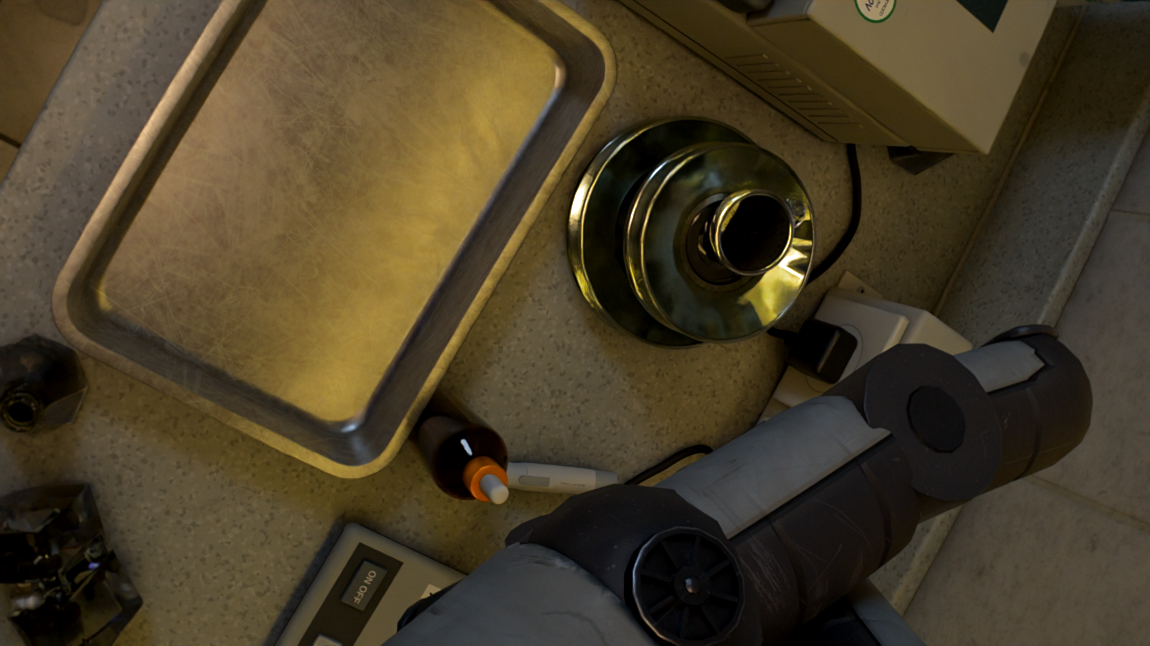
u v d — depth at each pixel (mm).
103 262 531
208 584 588
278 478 594
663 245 581
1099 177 688
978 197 763
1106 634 556
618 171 618
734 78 651
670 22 602
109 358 506
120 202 501
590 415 667
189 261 550
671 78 644
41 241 518
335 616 600
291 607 611
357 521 618
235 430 578
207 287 556
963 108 538
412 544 635
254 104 548
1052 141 742
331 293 585
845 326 671
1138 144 686
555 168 583
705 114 658
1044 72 768
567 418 661
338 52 560
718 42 596
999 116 550
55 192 516
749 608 139
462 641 124
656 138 623
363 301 593
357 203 581
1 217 507
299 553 607
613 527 138
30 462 535
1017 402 178
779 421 166
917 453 163
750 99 669
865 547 155
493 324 629
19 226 512
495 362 634
